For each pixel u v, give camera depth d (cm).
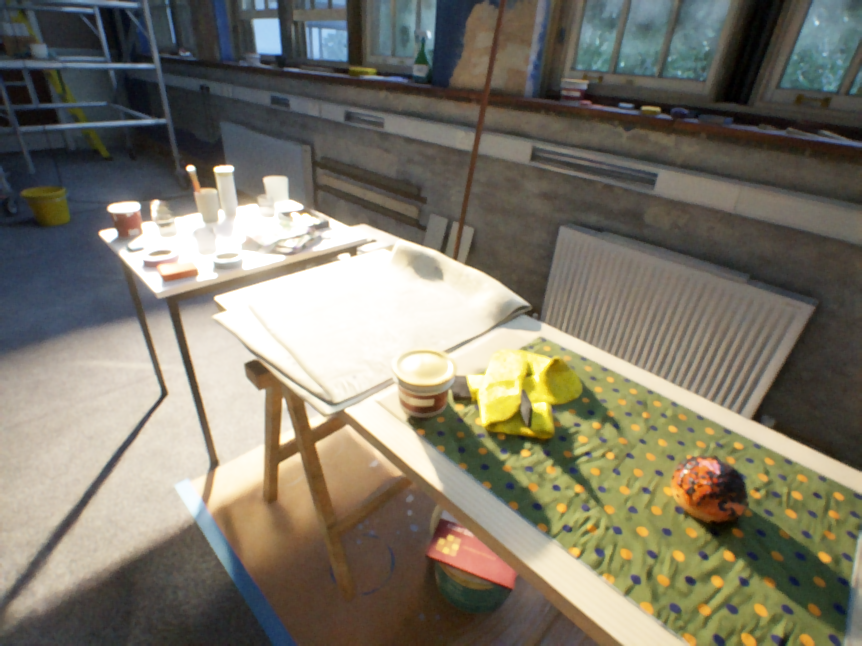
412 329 112.9
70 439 173.3
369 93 284.3
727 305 170.1
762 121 163.6
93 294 271.5
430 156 265.7
